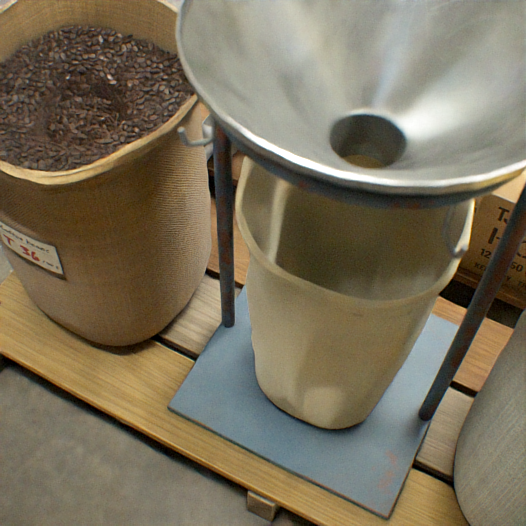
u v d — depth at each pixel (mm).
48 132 946
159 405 1116
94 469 1167
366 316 758
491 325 1205
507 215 1122
